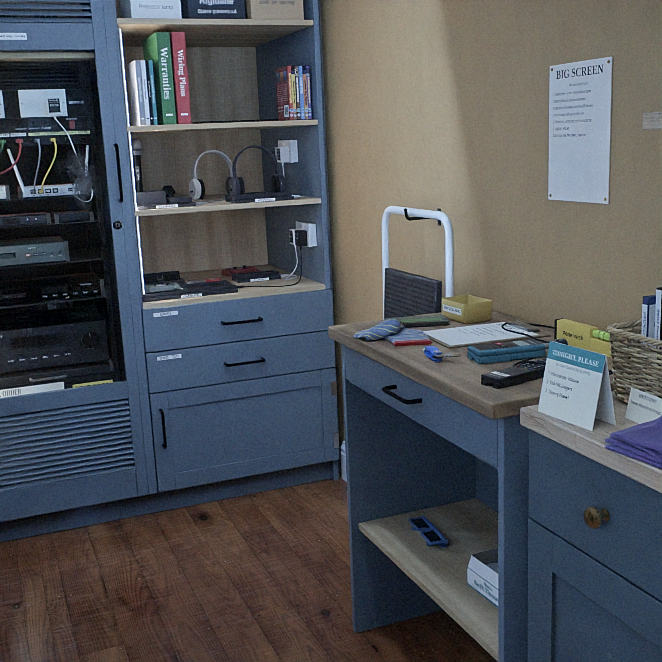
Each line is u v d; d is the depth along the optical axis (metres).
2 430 2.936
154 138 3.630
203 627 2.454
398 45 2.649
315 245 3.322
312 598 2.583
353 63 2.963
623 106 1.783
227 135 3.742
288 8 3.067
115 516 3.184
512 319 2.207
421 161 2.603
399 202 2.769
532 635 1.582
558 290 2.058
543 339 1.982
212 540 2.990
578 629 1.461
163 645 2.374
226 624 2.464
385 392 1.919
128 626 2.475
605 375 1.372
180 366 3.118
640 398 1.396
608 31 1.797
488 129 2.250
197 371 3.145
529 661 1.602
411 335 2.041
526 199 2.133
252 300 3.173
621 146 1.802
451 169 2.447
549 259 2.076
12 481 2.977
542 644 1.555
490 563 2.004
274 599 2.587
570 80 1.922
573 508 1.420
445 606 1.906
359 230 3.084
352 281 3.198
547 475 1.477
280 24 3.052
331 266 3.371
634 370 1.451
